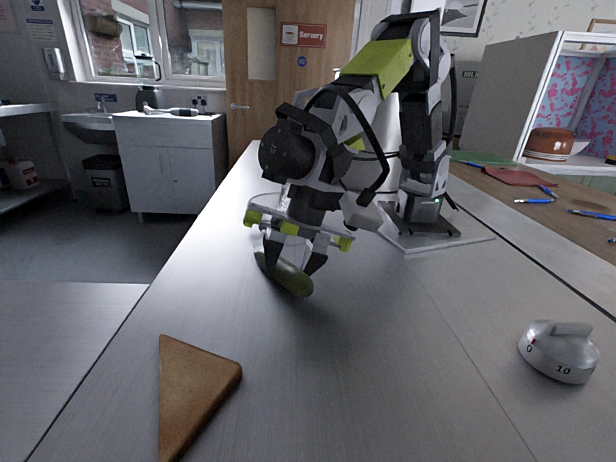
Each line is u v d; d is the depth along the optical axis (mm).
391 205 739
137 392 290
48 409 271
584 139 2129
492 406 295
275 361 330
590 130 2207
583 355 310
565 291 476
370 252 559
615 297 466
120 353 330
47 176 3047
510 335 383
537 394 309
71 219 2721
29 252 2196
